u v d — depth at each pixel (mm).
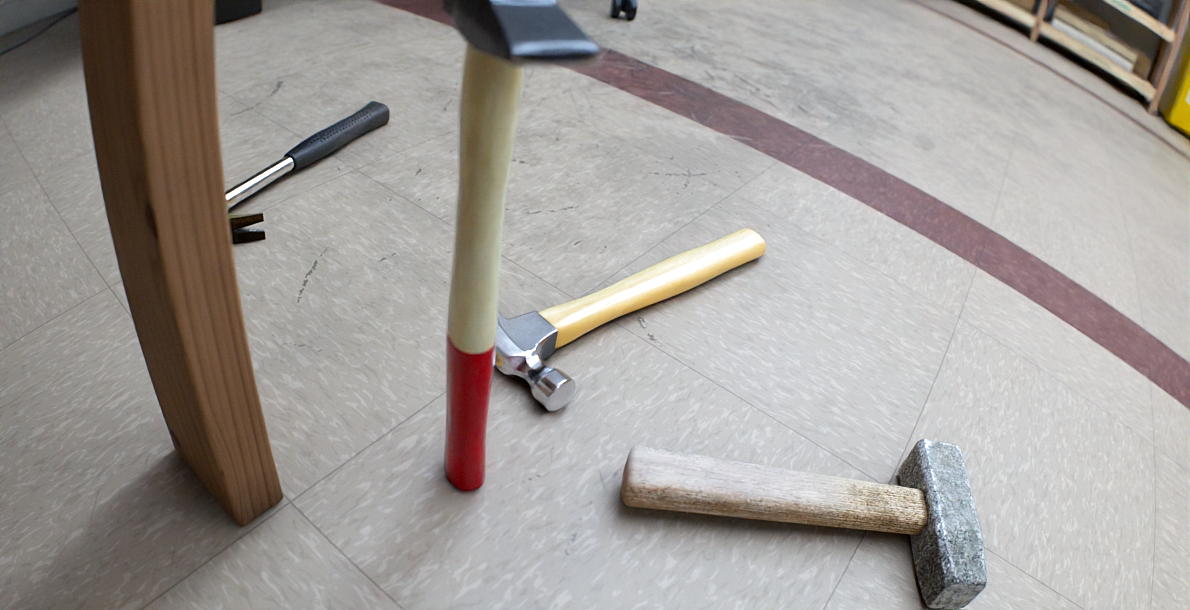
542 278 644
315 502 427
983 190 1033
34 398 429
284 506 419
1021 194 1072
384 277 610
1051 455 565
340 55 1009
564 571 422
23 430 405
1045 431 590
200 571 369
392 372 526
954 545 420
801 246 765
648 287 617
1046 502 517
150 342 345
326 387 503
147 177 243
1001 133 1343
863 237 811
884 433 557
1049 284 830
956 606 417
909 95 1367
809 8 1877
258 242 621
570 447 500
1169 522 510
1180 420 647
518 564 420
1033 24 3053
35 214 601
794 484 458
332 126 762
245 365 342
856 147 1039
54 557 341
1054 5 3215
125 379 467
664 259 698
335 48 1032
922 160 1067
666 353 592
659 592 419
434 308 589
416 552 414
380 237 654
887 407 583
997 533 485
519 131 869
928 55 1786
